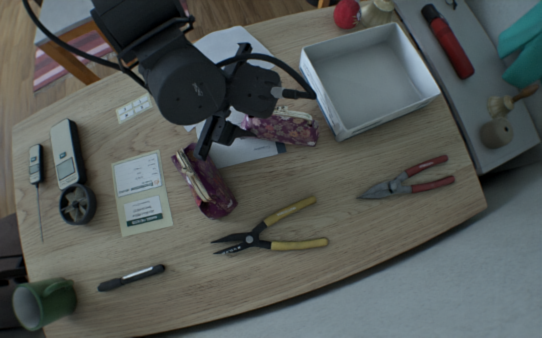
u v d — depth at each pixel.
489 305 0.179
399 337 0.204
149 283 0.397
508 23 0.573
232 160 0.435
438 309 0.219
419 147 0.439
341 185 0.428
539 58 0.445
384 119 0.404
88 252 0.406
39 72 1.333
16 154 0.443
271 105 0.265
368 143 0.441
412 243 0.407
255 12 1.381
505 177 0.663
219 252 0.400
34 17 0.198
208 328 0.400
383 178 0.429
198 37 1.351
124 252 0.407
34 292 0.302
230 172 0.433
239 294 0.395
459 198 0.421
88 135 0.448
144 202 0.422
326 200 0.423
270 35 0.484
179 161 0.339
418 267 0.354
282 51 0.476
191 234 0.414
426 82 0.421
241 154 0.436
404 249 0.406
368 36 0.443
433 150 0.438
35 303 0.344
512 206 0.394
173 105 0.211
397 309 0.259
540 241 0.224
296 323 0.325
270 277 0.400
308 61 0.406
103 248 0.408
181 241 0.411
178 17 0.226
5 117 1.284
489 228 0.358
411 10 0.666
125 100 0.461
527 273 0.187
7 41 1.418
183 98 0.212
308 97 0.236
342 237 0.411
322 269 0.402
